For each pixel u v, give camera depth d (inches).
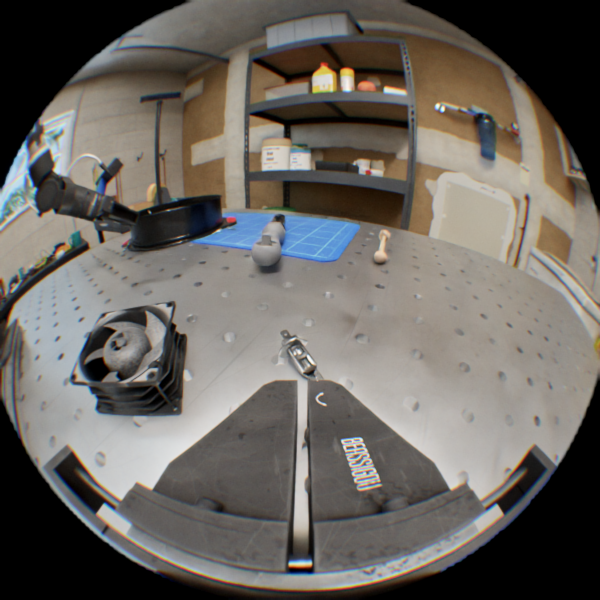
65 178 6.05
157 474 2.71
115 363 3.85
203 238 16.55
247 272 11.11
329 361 6.13
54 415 2.38
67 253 28.11
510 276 12.65
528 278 12.92
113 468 2.29
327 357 6.27
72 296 8.67
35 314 6.28
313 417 2.58
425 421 4.11
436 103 26.87
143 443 3.29
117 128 36.70
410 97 19.83
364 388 5.25
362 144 42.57
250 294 9.26
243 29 22.19
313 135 46.54
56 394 3.10
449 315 7.97
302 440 4.04
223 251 14.02
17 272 17.18
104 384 3.10
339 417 2.55
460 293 9.66
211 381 5.34
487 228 36.04
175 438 3.68
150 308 5.72
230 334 7.20
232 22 16.57
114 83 20.55
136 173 54.26
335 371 5.80
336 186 51.49
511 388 4.08
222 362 5.97
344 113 36.72
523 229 28.45
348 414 2.60
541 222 24.00
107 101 24.54
